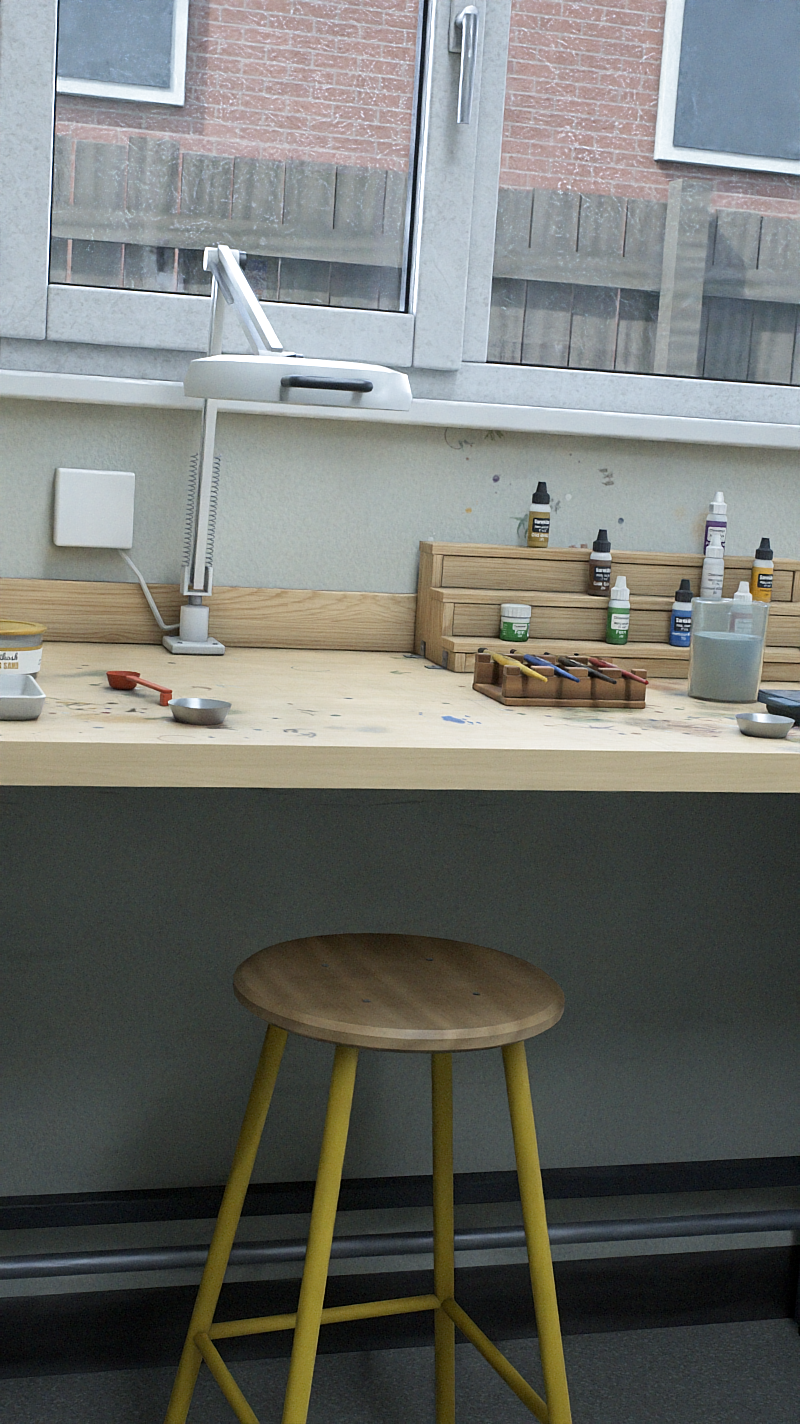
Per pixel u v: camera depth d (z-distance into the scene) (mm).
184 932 2164
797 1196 2451
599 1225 2142
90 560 2065
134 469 2061
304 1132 2246
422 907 2240
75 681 1761
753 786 1606
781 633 2166
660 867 2318
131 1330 2223
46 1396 2149
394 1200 2211
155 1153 2199
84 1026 2150
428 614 2105
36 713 1520
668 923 2334
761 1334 2415
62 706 1608
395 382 1498
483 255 2186
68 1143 2168
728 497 2261
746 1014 2386
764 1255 2448
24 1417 2102
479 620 2063
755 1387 2276
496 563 2115
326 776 1500
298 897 2195
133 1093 2179
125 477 2027
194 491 2084
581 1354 2331
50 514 2045
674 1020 2359
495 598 2062
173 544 2087
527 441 2180
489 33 2145
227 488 2093
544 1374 1724
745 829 2342
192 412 2069
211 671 1893
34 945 2118
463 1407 2185
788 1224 2204
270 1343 2274
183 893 2156
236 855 2166
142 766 1457
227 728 1549
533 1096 2322
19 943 2113
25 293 2031
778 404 2319
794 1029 2409
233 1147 2224
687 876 2330
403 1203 2215
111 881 2131
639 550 2241
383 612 2146
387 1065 2261
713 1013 2372
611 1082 2349
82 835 2113
